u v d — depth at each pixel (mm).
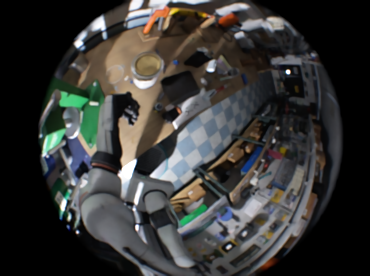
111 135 117
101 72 211
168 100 413
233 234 853
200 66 416
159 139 436
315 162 569
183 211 1570
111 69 234
